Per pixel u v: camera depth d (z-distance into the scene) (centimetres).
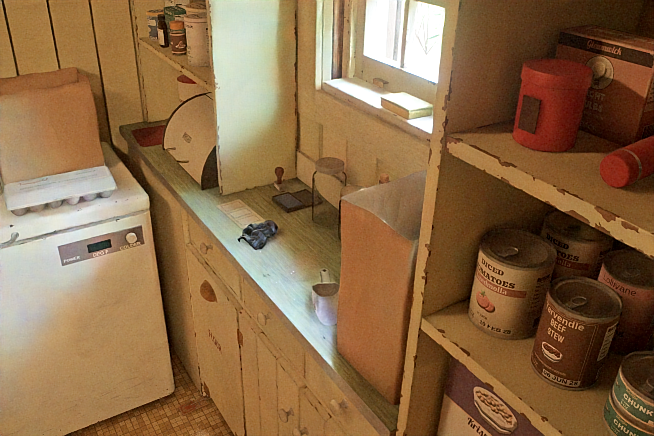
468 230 82.6
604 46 68.4
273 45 161.4
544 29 73.4
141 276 189.3
